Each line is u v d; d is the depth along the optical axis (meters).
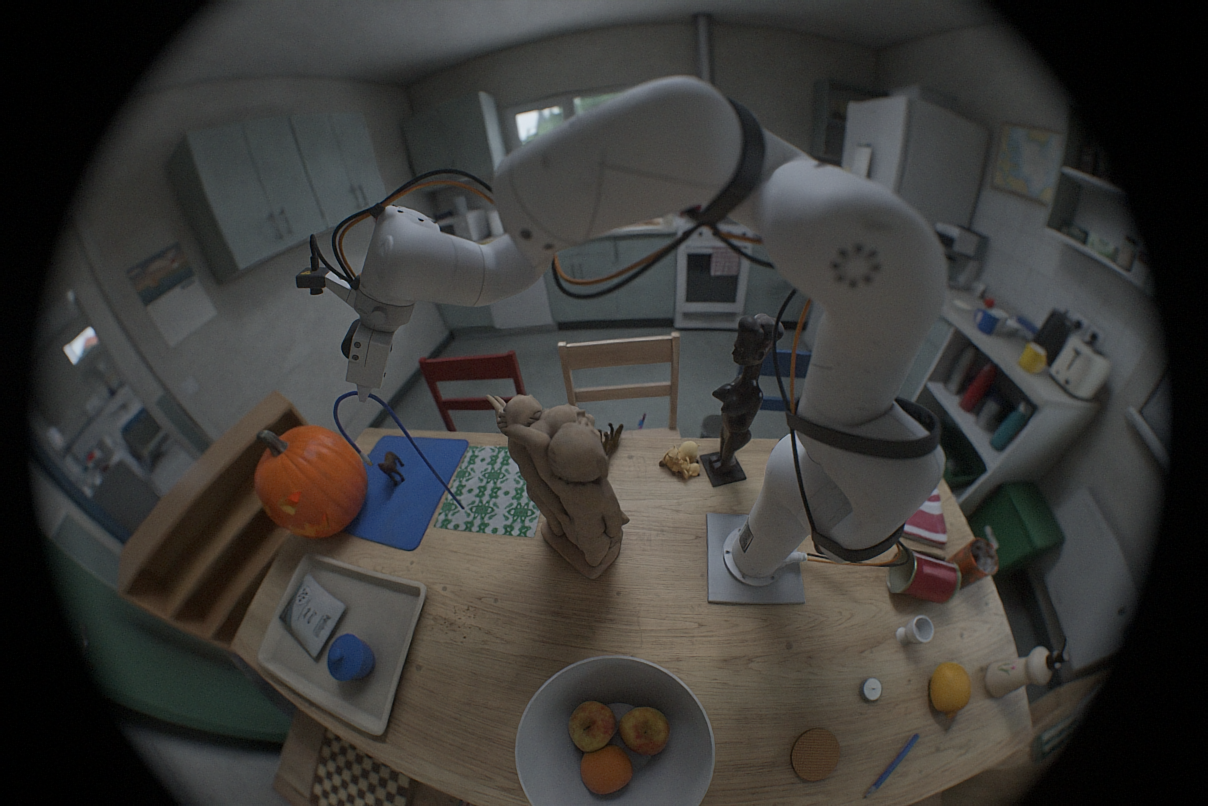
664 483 0.692
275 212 0.959
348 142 1.239
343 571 0.563
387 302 0.310
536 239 0.201
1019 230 0.684
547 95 1.874
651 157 0.139
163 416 1.108
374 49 1.023
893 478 0.188
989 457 0.777
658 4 1.119
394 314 0.326
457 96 1.870
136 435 2.043
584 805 0.253
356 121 1.234
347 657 0.385
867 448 0.204
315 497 0.537
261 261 1.092
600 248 2.273
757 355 0.465
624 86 1.801
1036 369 0.545
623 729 0.318
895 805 0.163
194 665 0.456
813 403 0.251
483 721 0.371
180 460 2.229
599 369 2.367
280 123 0.797
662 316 2.612
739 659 0.412
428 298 0.280
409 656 0.448
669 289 2.433
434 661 0.444
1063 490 0.567
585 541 0.432
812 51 1.279
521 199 0.176
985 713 0.194
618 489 0.694
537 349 2.705
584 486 0.323
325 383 1.672
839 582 0.466
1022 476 0.727
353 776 0.396
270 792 0.276
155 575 0.502
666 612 0.489
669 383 1.114
